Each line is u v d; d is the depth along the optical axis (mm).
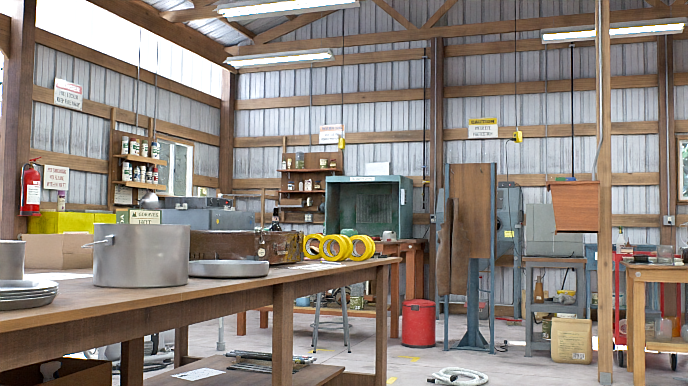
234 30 8319
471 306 5303
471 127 7513
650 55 6921
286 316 2048
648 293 6689
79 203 6070
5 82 5233
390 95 7881
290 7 5101
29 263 2035
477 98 7547
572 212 3974
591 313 6952
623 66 7028
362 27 8098
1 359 1041
